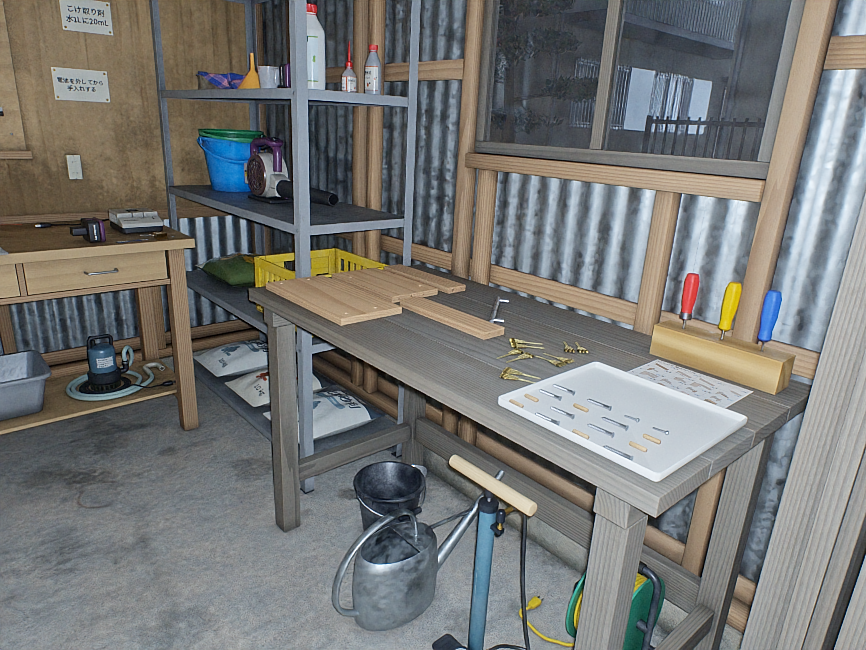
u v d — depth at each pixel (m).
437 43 2.022
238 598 1.682
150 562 1.800
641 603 1.427
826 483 0.826
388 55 2.238
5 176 2.363
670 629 1.635
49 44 2.341
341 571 1.509
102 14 2.426
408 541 1.634
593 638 1.021
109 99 2.523
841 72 1.201
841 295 0.784
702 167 1.394
